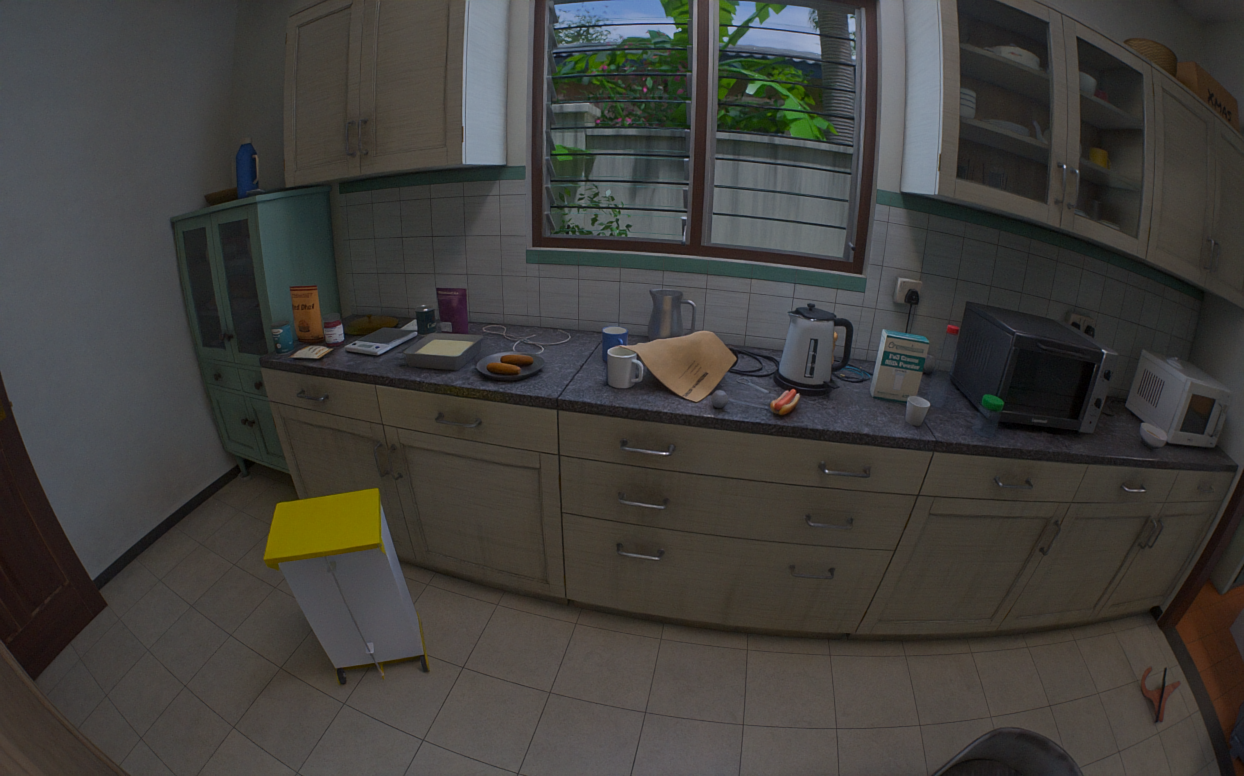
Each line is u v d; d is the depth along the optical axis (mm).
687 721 1206
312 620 1115
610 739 1152
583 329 1776
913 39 1050
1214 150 562
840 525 1212
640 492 1308
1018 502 1055
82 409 1194
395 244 1810
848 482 1157
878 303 1491
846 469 1145
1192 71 508
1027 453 998
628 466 1283
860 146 1362
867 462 1124
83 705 684
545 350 1576
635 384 1341
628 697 1292
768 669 1367
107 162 1117
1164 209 778
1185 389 845
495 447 1361
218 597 1407
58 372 1057
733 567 1344
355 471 1573
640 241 1662
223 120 1703
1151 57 609
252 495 2044
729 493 1247
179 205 1593
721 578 1371
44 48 534
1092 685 934
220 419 1955
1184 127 615
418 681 1282
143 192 1364
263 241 1484
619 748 1125
